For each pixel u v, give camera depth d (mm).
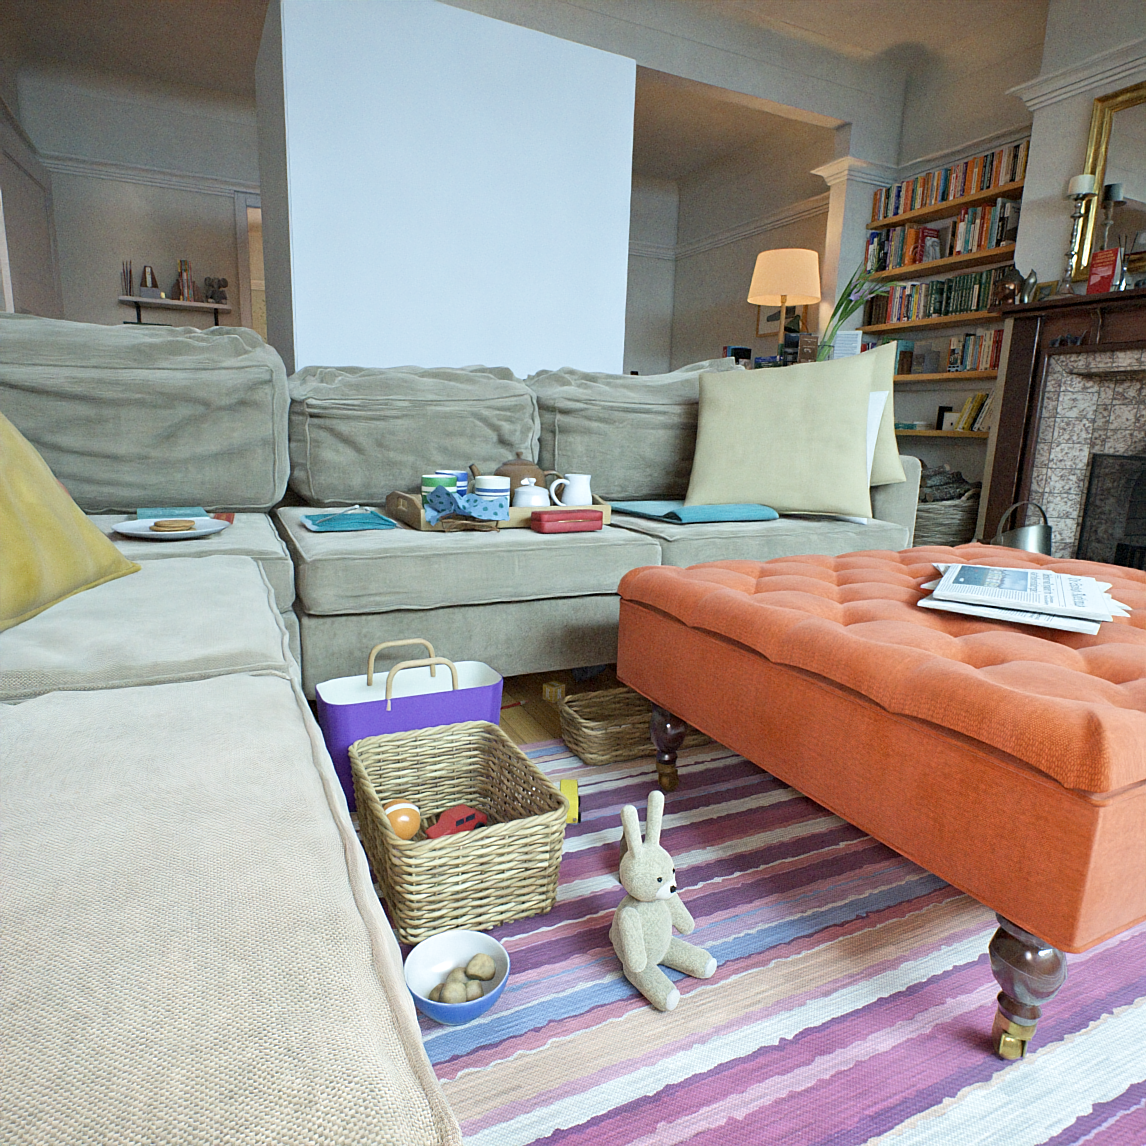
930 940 984
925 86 4137
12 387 1500
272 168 2341
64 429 1546
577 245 2488
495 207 2339
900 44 3876
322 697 1301
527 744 1544
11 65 4241
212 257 4962
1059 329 3146
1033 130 3253
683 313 6372
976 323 3915
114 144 4621
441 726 1231
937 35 3776
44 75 4403
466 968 849
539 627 1572
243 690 632
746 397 2015
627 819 864
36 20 3904
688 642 1132
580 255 2500
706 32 3666
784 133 5059
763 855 1169
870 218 4331
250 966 319
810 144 4941
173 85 4622
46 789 448
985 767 717
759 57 3823
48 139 4480
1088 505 3187
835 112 4088
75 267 4657
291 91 2027
